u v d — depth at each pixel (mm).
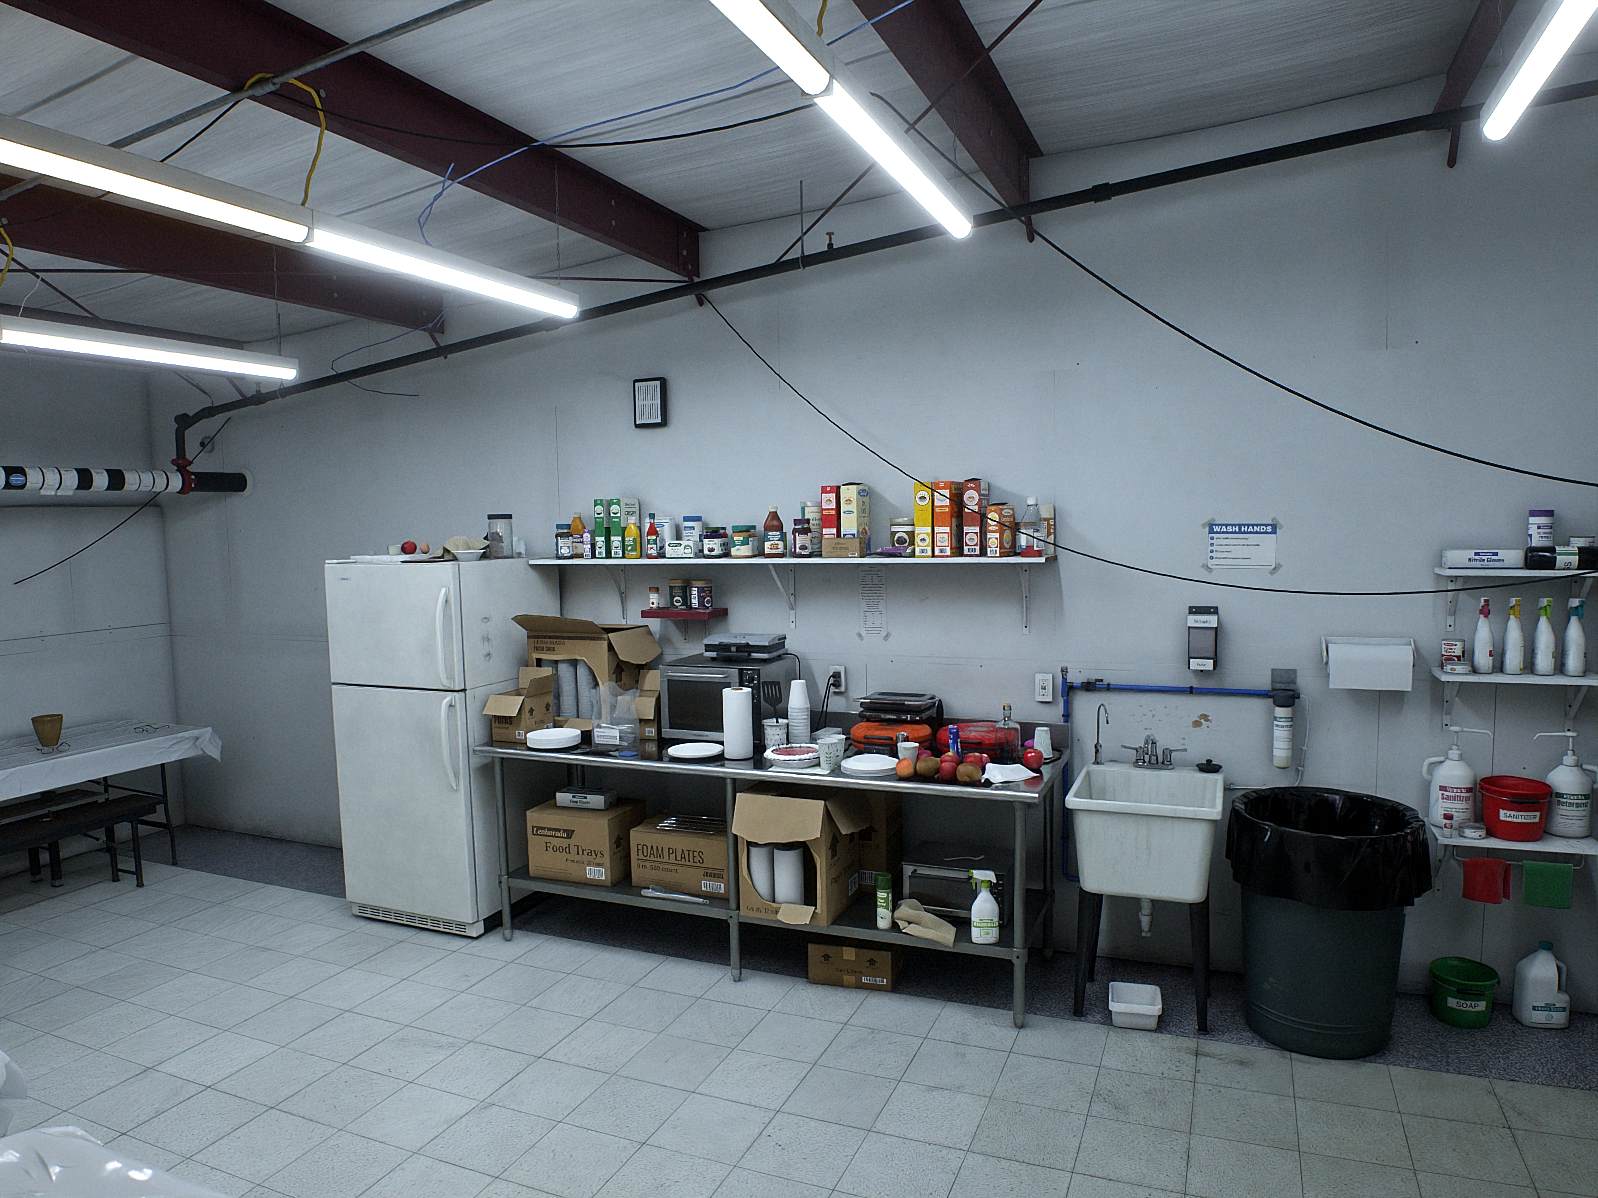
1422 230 3618
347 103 2828
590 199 3934
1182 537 4034
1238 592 3971
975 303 4265
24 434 5587
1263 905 3491
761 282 4623
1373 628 3798
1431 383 3653
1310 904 3309
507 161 3476
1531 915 3668
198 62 2398
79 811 5158
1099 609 4181
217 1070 3457
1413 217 3625
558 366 5076
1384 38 3199
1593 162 3393
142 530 6188
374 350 5523
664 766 4104
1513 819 3445
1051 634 4265
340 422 5660
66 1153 1758
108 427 6041
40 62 2580
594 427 5025
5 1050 3563
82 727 5801
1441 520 3679
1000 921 3864
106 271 3716
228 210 2442
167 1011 3891
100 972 4238
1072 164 4066
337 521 5731
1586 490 3493
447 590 4419
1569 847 3371
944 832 4518
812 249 4517
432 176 3702
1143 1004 3797
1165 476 4038
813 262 4083
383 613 4577
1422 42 3258
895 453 4454
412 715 4563
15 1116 3144
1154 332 4006
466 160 3287
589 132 3468
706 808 4970
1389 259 3668
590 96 3181
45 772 4910
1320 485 3826
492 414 5254
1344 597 3828
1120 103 3584
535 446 5169
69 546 5773
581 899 5086
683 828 4400
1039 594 4269
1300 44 3192
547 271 5029
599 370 4987
